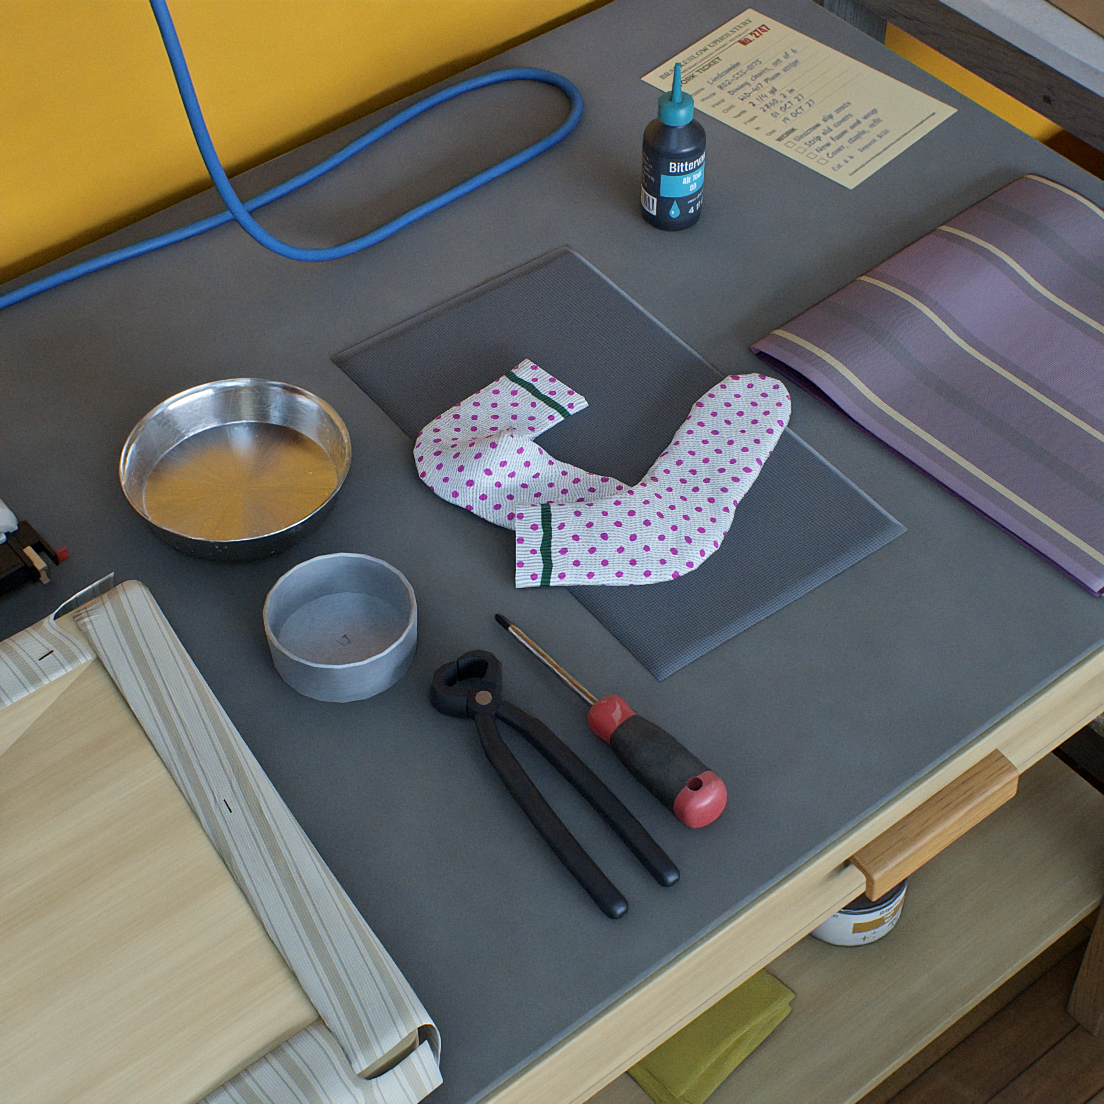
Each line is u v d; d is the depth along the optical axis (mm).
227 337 1483
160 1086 1033
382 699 1259
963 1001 1796
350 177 1609
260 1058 1043
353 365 1462
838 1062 1757
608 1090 1740
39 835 1136
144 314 1501
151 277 1529
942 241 1535
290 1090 1028
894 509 1366
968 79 2235
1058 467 1383
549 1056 1103
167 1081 1035
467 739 1238
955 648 1285
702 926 1150
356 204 1586
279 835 1129
